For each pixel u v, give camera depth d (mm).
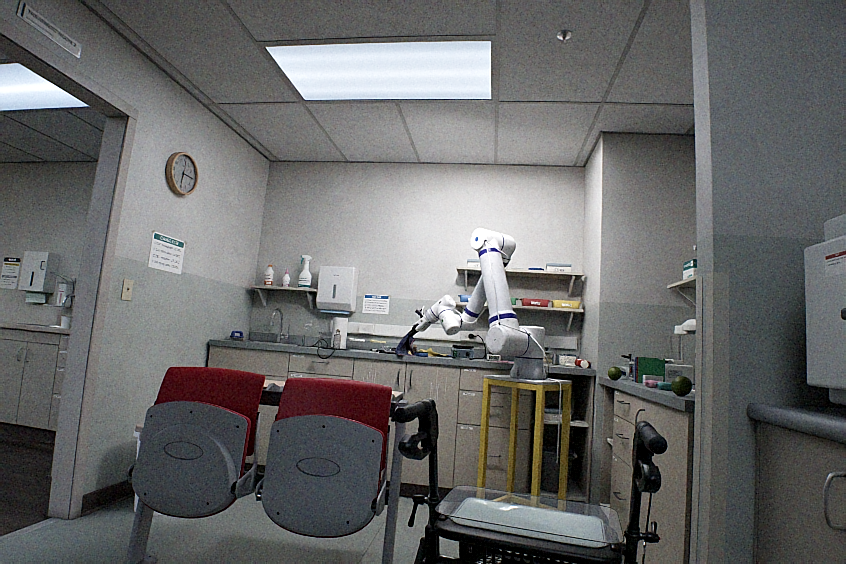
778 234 1153
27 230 4250
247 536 2187
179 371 1910
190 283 3017
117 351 2427
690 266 2665
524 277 3567
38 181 4307
